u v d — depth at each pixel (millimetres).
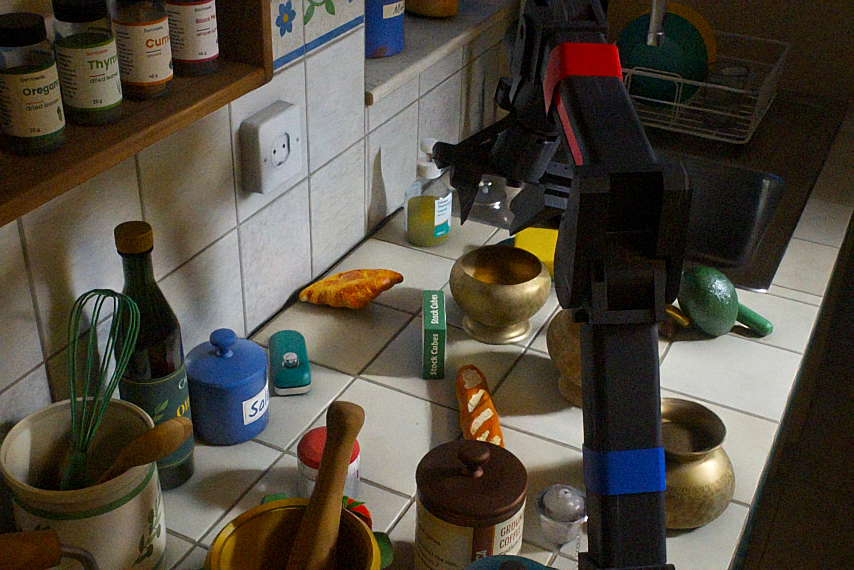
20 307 947
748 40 2159
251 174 1206
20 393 976
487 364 1284
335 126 1379
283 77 1237
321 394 1226
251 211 1250
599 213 769
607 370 799
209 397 1110
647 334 802
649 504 804
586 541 1034
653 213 811
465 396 1189
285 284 1368
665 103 1849
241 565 923
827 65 2110
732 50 2183
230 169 1188
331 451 897
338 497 905
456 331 1344
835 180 1753
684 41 1866
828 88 2130
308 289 1377
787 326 1371
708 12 2170
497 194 1657
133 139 831
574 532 1015
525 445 1156
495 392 1237
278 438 1157
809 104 2050
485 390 1199
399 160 1581
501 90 1102
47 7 885
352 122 1418
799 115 2005
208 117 1126
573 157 837
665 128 1873
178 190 1112
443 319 1235
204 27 923
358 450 1058
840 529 2362
